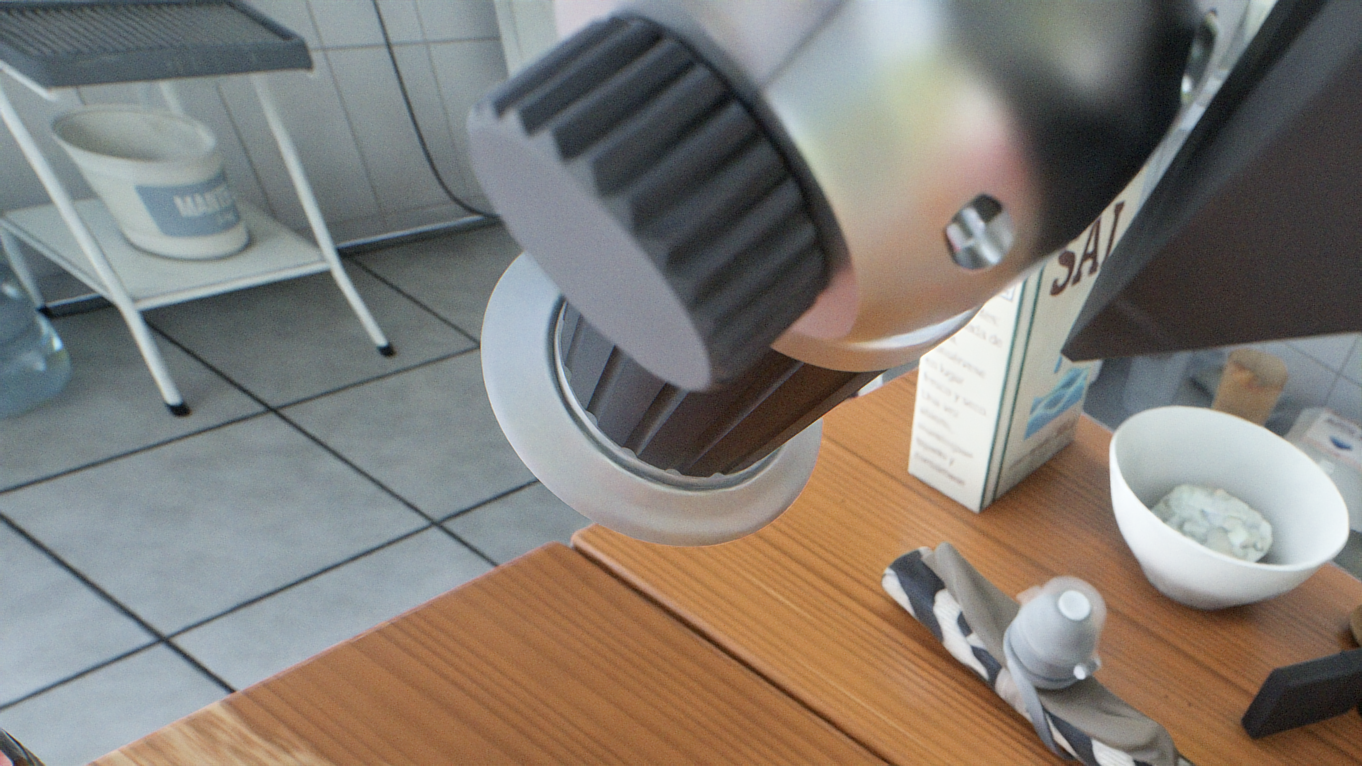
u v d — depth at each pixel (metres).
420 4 1.753
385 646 0.296
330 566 1.392
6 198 1.440
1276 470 0.447
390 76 1.777
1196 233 0.052
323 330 1.700
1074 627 0.311
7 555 1.255
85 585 1.261
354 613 1.354
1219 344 0.063
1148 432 0.428
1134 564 0.437
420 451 1.586
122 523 1.335
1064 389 0.434
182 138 1.455
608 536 0.352
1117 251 0.076
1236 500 0.428
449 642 0.304
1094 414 1.826
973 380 0.378
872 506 0.408
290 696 0.276
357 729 0.276
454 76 1.869
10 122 1.170
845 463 0.421
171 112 1.431
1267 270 0.052
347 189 1.821
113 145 1.420
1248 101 0.052
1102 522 0.451
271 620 1.309
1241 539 0.411
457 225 2.023
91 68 1.097
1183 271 0.057
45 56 1.064
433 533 1.486
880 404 0.458
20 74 1.087
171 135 1.450
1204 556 0.370
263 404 1.550
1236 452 0.450
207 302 1.659
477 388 1.723
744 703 0.323
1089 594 0.414
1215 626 0.426
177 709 1.193
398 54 1.768
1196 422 0.439
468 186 2.009
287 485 1.461
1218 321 0.060
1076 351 0.077
